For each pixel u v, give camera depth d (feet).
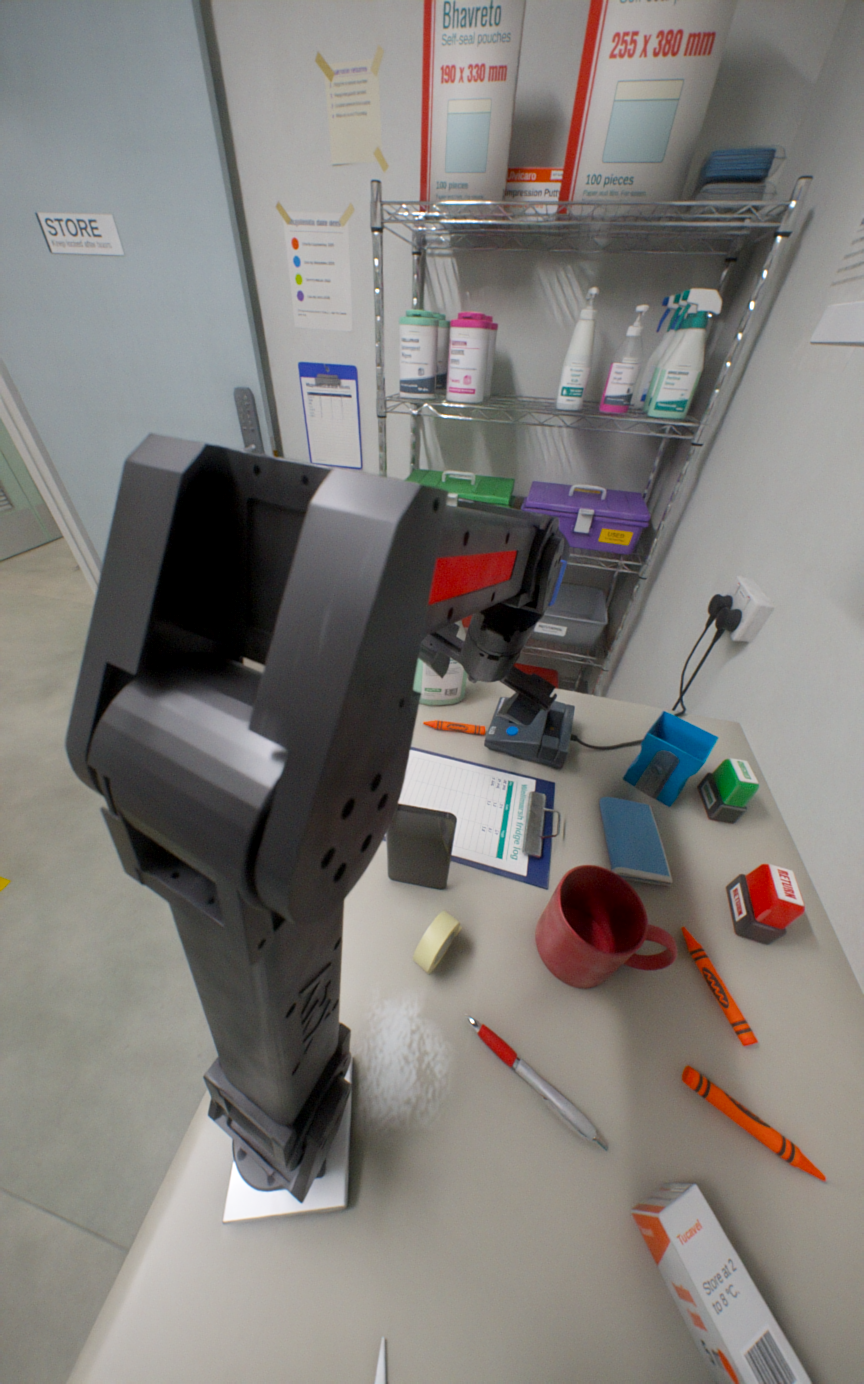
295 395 5.091
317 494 0.296
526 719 1.492
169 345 4.679
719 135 3.219
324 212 4.027
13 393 5.369
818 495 2.092
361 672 0.294
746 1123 1.115
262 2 3.358
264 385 4.876
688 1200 0.925
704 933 1.511
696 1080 1.172
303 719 0.298
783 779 1.945
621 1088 1.187
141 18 3.304
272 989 0.480
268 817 0.322
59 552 10.452
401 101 3.495
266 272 4.421
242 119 3.781
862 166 2.262
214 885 0.425
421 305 4.278
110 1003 3.626
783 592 2.214
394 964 1.398
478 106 2.936
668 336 3.672
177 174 3.819
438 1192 1.030
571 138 2.912
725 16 2.514
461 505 0.908
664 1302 0.924
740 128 3.177
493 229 3.571
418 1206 1.012
